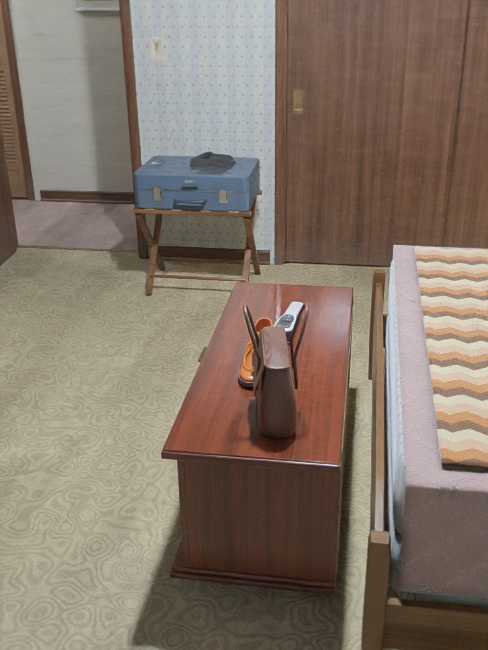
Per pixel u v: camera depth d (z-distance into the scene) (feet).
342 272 14.604
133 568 7.545
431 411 6.252
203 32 13.418
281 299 9.222
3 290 14.024
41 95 18.180
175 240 15.182
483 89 13.272
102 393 10.620
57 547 7.831
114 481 8.815
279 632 6.802
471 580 5.652
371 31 13.034
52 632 6.837
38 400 10.473
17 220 17.844
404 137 13.697
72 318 12.877
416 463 5.594
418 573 5.714
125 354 11.668
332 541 6.613
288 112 13.828
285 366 6.269
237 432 6.633
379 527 5.747
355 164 14.039
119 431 9.754
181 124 14.173
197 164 13.115
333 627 6.845
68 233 16.934
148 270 14.836
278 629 6.833
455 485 5.365
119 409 10.234
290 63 13.462
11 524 8.162
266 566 6.850
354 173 14.112
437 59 13.060
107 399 10.473
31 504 8.460
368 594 5.645
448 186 13.945
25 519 8.233
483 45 12.975
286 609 7.042
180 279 14.393
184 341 12.041
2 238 15.104
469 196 14.093
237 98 13.811
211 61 13.606
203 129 14.148
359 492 8.573
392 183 14.081
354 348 11.746
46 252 15.839
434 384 6.541
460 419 6.035
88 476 8.907
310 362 7.769
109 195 18.950
